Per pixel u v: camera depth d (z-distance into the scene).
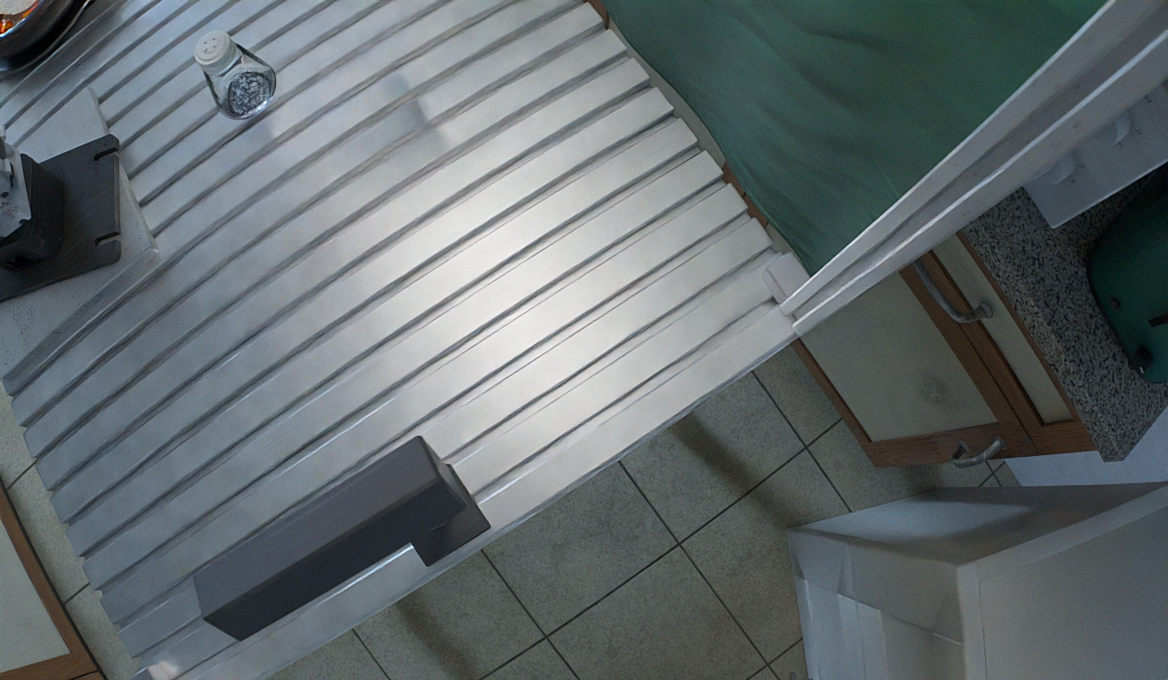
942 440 1.101
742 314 0.674
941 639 0.827
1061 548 0.778
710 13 0.549
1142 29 0.190
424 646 1.503
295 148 0.698
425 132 0.711
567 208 0.687
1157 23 0.182
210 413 0.672
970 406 0.975
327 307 0.677
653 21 0.634
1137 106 0.473
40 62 0.720
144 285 0.693
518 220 0.686
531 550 1.530
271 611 0.329
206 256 0.684
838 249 0.594
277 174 0.694
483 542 0.661
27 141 0.687
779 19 0.466
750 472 1.548
